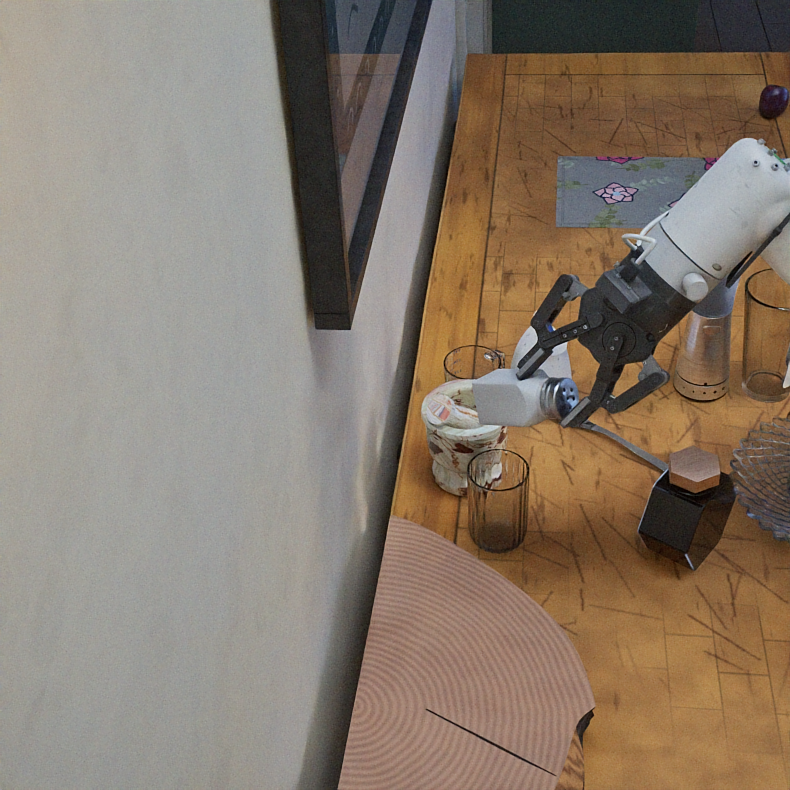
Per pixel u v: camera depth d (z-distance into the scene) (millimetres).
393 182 1502
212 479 719
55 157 476
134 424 579
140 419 587
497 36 3404
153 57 589
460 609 1167
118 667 568
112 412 549
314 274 958
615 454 1418
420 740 1033
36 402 466
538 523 1337
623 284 993
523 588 1263
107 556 548
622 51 3388
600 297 1089
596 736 1106
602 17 3334
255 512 831
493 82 2222
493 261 1746
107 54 528
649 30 3342
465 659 1113
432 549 1238
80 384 510
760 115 2076
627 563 1283
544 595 1254
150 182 590
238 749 805
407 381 1727
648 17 3319
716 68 2206
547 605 1243
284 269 897
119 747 573
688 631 1204
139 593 594
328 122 873
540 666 1109
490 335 1612
